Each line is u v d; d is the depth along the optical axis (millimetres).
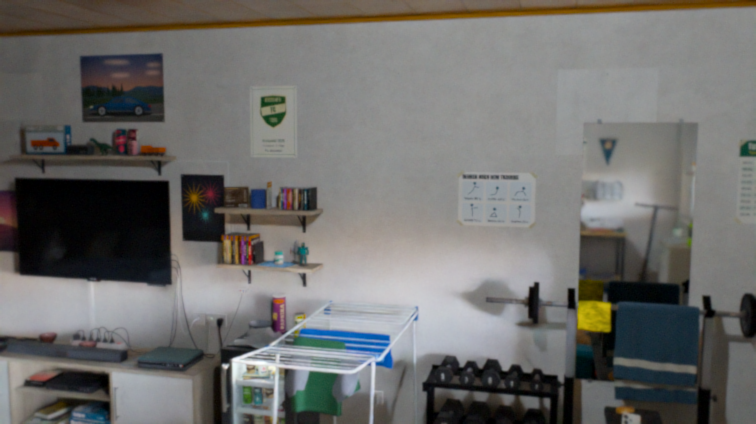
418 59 3779
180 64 4140
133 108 4248
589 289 3668
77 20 3915
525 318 3775
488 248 3787
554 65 3604
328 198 3991
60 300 4528
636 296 3612
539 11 3558
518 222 3731
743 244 3463
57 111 4388
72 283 4491
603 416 3723
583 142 3601
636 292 3610
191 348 4318
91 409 4115
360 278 3991
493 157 3731
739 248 3470
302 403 3203
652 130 3511
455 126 3765
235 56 4046
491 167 3739
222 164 4137
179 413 3856
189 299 4286
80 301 4490
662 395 3386
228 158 4123
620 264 3616
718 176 3461
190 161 4186
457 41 3716
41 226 4373
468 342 3869
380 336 3311
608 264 3631
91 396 4032
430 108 3790
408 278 3919
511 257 3761
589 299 3674
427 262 3881
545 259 3716
